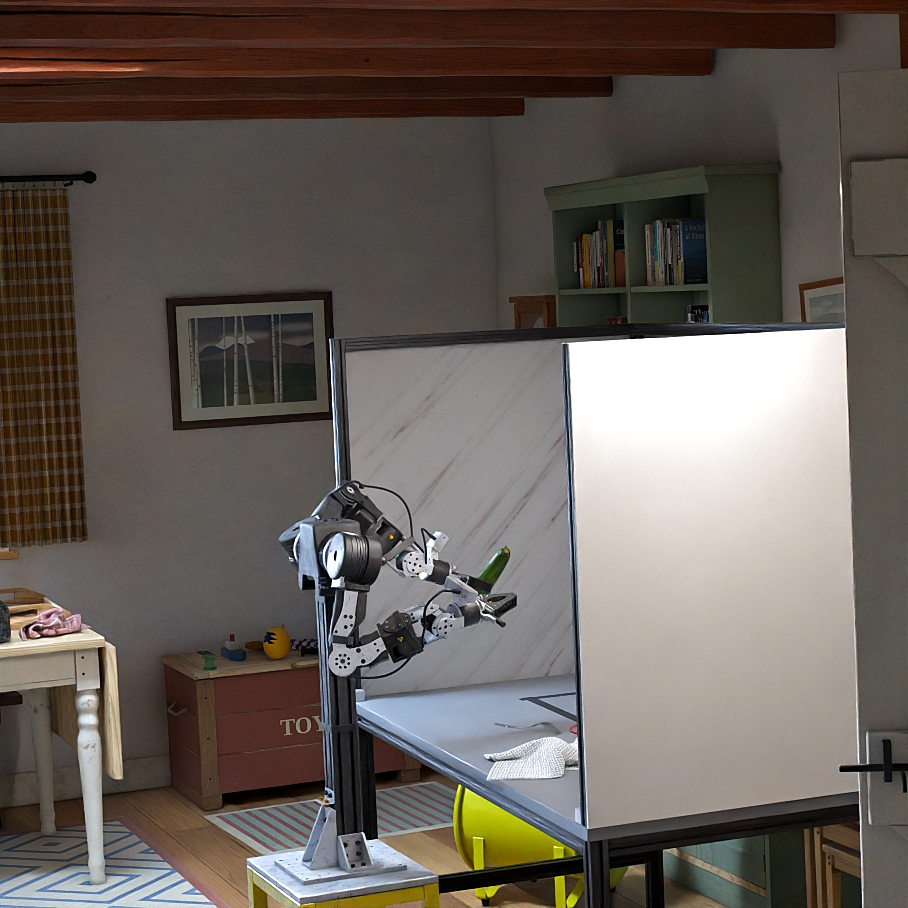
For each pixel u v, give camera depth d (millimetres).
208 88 6563
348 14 5315
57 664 6344
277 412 7822
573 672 5699
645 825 4107
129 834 7030
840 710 4234
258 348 7781
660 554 4079
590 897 4096
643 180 6471
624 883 6219
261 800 7451
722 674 4139
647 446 4057
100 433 7582
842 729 4238
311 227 7848
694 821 4142
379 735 5285
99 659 6438
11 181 7306
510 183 7969
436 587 5552
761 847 5734
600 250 6902
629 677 4071
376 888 4573
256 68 5935
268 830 7004
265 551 7842
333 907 4538
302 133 7815
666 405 4066
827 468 4193
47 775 7051
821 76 6003
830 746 4231
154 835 7025
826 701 4222
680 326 5409
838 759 4239
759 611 4159
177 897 6258
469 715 5196
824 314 6033
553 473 5647
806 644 4199
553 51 6284
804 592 4191
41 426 7387
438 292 8057
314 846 4734
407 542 4998
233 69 5910
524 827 5937
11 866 6688
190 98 6549
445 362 5526
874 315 3132
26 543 7395
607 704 4058
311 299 7843
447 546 5556
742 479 4130
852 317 3136
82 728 6394
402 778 7611
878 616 3166
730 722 4151
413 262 8011
